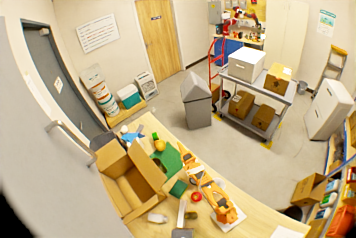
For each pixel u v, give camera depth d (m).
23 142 0.052
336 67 1.329
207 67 3.503
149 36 2.499
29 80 0.306
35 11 0.378
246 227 0.330
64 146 0.153
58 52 0.977
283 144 1.436
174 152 0.758
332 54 1.386
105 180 0.482
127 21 1.977
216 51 3.201
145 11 2.189
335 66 1.341
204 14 3.191
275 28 1.865
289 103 1.017
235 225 0.347
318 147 1.173
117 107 2.192
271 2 1.640
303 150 1.249
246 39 2.501
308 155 1.157
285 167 1.164
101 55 1.895
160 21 2.518
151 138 0.865
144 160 0.528
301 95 2.118
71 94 1.135
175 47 3.095
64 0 1.008
